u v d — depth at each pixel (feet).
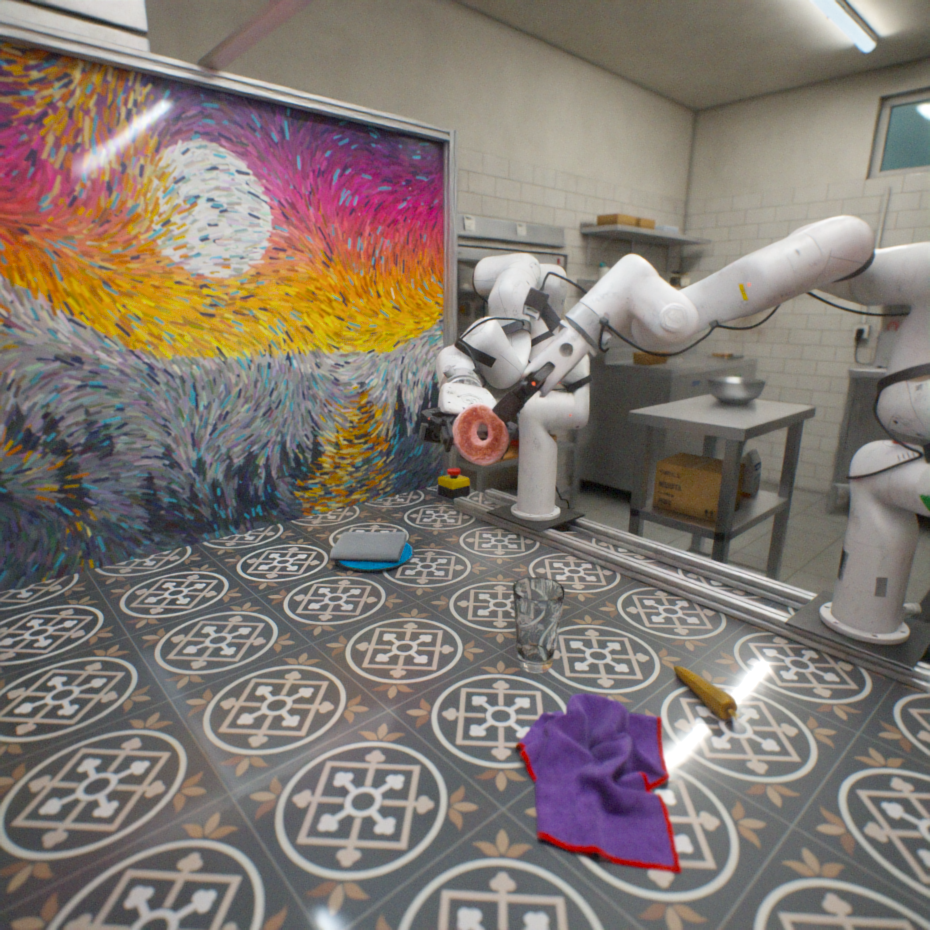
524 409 4.688
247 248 4.447
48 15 3.950
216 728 2.643
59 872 1.974
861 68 11.518
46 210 3.621
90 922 1.816
